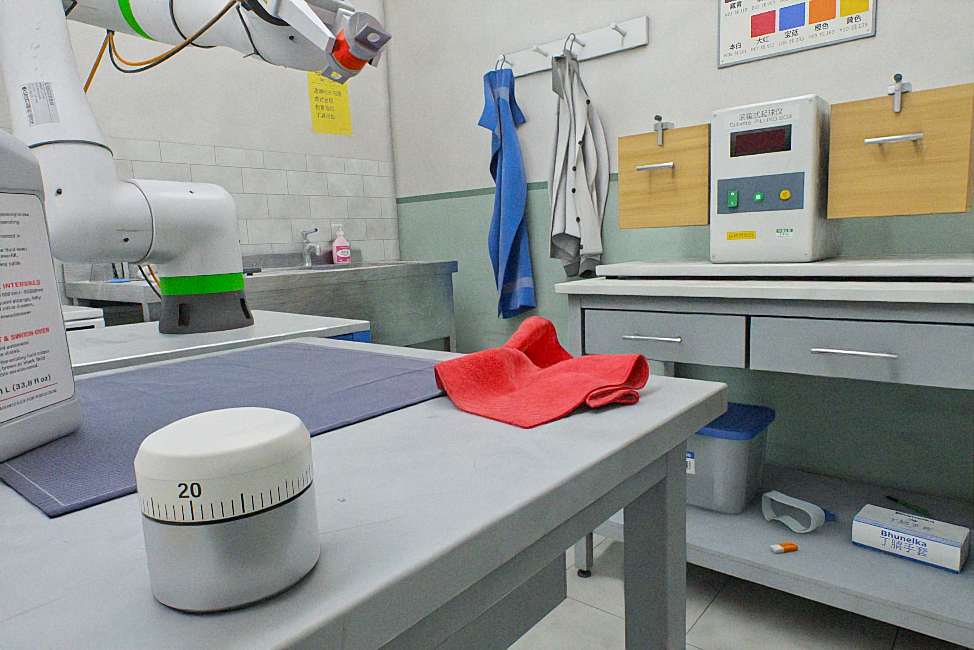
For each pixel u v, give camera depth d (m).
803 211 1.437
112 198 0.911
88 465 0.375
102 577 0.246
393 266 2.253
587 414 0.441
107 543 0.275
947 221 1.685
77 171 0.881
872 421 1.868
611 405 0.462
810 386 1.965
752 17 1.916
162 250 0.982
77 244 0.883
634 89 2.198
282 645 0.201
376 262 2.777
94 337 1.039
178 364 0.702
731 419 1.750
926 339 1.186
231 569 0.215
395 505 0.302
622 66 2.214
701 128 1.602
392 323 2.273
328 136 2.736
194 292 1.034
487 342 2.806
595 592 1.714
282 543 0.225
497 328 2.756
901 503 1.719
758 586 1.708
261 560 0.220
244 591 0.218
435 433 0.413
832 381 1.922
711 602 1.644
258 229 2.505
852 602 1.334
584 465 0.344
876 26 1.725
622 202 1.772
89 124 0.916
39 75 0.887
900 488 1.845
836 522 1.634
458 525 0.278
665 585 0.506
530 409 0.454
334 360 0.686
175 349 0.870
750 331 1.394
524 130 2.518
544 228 2.523
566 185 2.252
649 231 2.236
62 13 0.938
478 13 2.582
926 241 1.721
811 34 1.822
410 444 0.392
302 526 0.234
